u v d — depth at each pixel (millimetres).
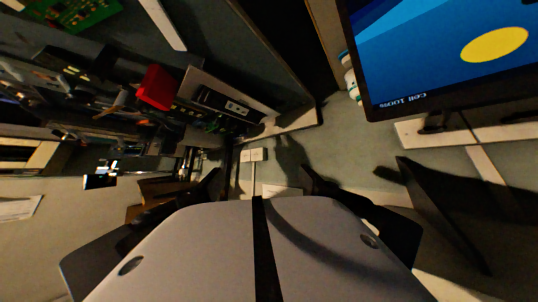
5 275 713
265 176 516
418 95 120
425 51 111
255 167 572
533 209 167
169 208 74
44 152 731
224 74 267
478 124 196
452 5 98
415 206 213
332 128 379
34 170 699
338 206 61
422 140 231
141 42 216
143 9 172
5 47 223
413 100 123
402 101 127
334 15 192
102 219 998
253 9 360
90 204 972
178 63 260
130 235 60
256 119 396
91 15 175
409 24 112
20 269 744
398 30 117
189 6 169
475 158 200
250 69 277
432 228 154
